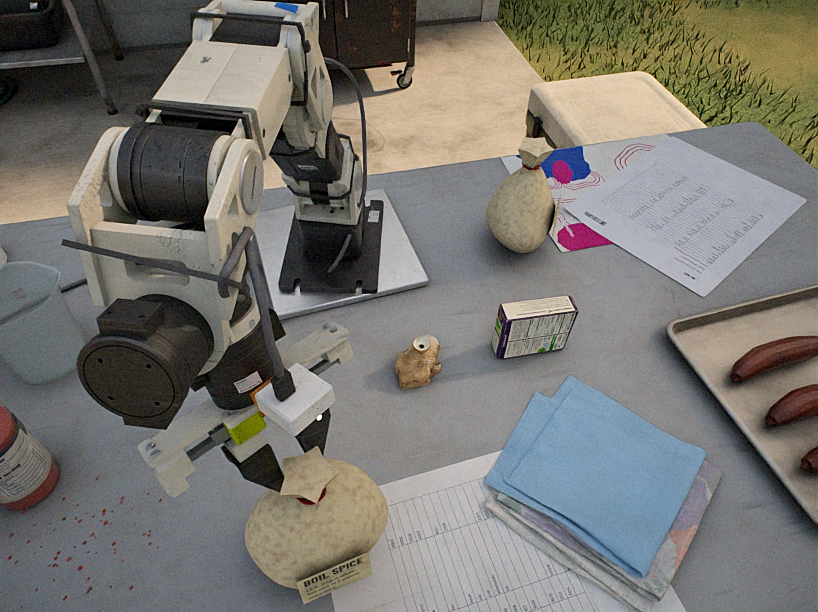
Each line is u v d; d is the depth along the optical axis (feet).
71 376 2.200
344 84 8.503
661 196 2.980
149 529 1.830
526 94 8.408
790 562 1.804
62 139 7.425
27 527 1.830
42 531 1.822
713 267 2.648
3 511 1.862
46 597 1.699
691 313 2.468
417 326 2.392
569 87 5.970
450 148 7.473
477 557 1.790
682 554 1.760
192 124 1.155
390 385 2.198
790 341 2.238
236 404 1.295
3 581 1.727
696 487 1.921
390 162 7.247
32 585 1.720
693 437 2.079
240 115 1.128
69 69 8.607
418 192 2.980
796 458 2.029
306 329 2.370
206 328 1.092
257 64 1.262
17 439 1.713
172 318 1.035
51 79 8.403
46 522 1.840
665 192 3.004
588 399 2.146
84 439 2.030
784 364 2.226
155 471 1.228
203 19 1.361
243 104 1.166
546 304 2.168
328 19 7.372
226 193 0.997
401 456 2.007
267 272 2.527
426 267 2.621
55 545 1.795
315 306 2.406
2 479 1.717
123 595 1.705
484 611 1.691
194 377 1.059
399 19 7.596
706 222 2.850
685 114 5.632
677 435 2.083
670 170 3.137
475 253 2.687
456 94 8.374
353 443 2.036
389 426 2.083
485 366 2.265
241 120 1.150
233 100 1.174
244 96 1.184
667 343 2.358
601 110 5.683
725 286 2.576
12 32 7.111
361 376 2.223
